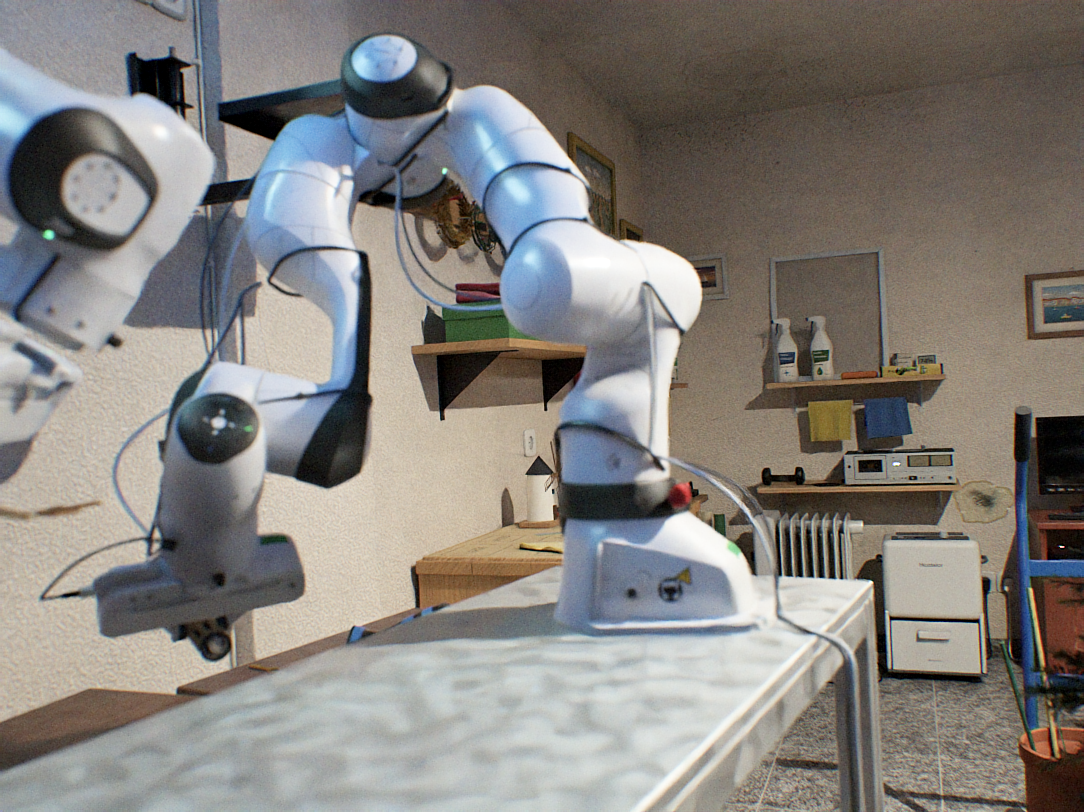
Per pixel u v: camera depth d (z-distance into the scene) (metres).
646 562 0.928
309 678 0.822
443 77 1.040
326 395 0.922
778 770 2.839
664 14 2.994
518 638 0.921
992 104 3.811
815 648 0.866
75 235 0.637
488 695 0.748
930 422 3.926
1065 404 3.749
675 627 0.903
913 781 2.710
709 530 0.968
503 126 1.033
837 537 3.722
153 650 1.446
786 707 0.787
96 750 0.671
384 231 2.150
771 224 4.131
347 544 1.869
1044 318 3.758
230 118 1.278
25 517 0.727
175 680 1.486
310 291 1.015
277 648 1.652
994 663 3.769
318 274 0.991
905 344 3.952
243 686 0.809
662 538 0.932
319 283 0.995
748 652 0.830
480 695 0.749
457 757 0.621
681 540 0.932
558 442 1.012
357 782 0.589
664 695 0.725
